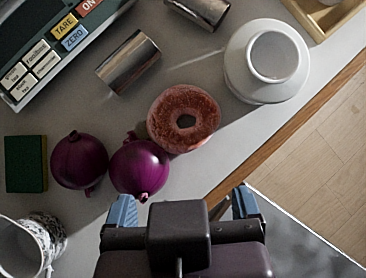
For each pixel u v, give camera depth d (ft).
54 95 1.585
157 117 1.492
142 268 0.583
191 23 1.587
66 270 1.589
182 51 1.587
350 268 2.059
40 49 1.433
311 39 1.590
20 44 1.415
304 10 1.502
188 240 0.550
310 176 4.552
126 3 1.480
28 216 1.456
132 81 1.494
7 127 1.584
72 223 1.588
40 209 1.587
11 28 1.387
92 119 1.586
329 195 4.555
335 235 4.558
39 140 1.510
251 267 0.566
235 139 1.590
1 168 1.585
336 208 4.556
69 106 1.586
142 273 0.571
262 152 1.590
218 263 0.583
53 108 1.585
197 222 0.582
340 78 1.591
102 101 1.586
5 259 1.387
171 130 1.499
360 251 4.561
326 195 4.554
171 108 1.497
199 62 1.588
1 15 1.366
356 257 4.561
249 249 0.609
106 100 1.586
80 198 1.588
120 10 1.483
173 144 1.502
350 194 4.556
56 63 1.476
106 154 1.455
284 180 4.550
